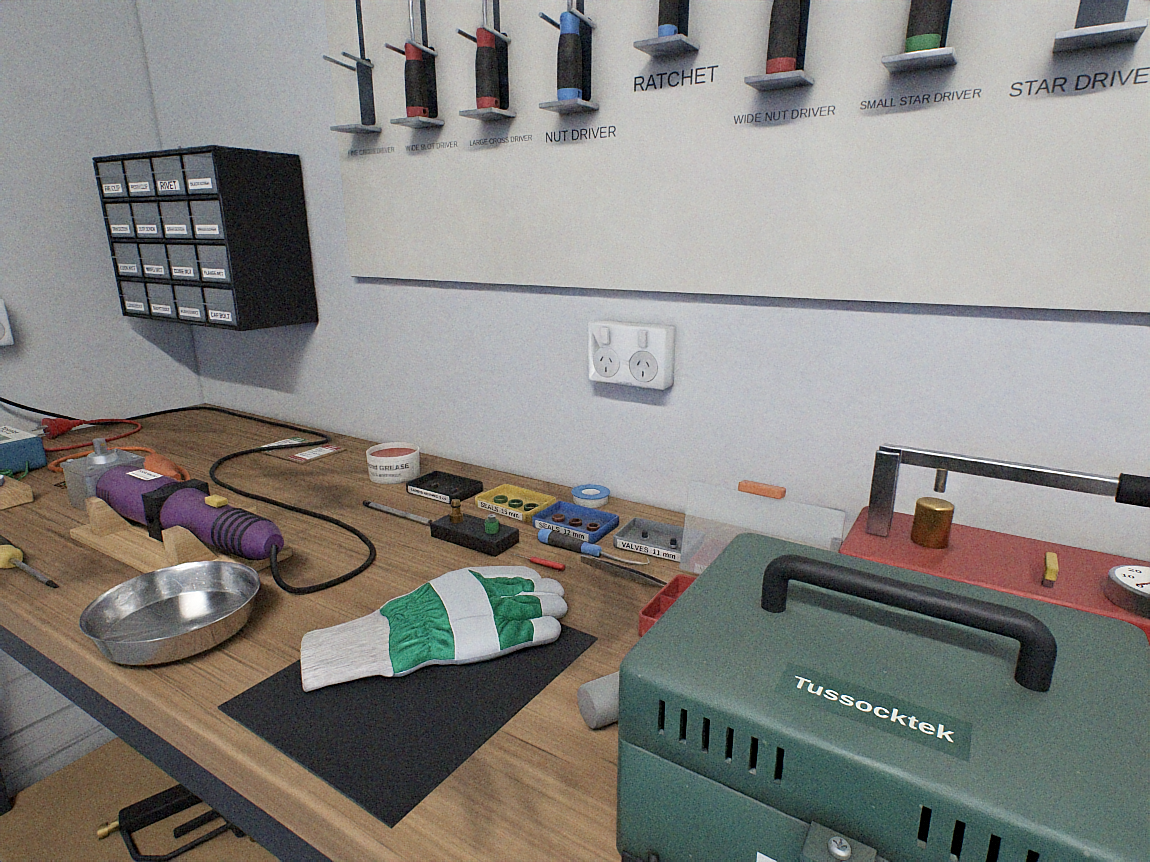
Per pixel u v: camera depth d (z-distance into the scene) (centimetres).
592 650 64.6
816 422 83.8
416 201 108.3
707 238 84.0
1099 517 70.6
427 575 78.8
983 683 37.0
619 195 89.1
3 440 111.7
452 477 107.1
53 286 133.0
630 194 88.2
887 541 64.8
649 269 89.2
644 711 38.2
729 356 87.8
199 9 128.1
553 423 106.0
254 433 134.8
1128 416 67.4
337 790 48.6
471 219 103.2
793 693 36.1
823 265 77.5
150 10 136.0
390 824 45.6
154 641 59.5
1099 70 61.5
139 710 60.4
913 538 64.7
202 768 65.9
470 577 69.9
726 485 92.4
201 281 120.9
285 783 49.3
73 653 66.1
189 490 82.3
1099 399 68.2
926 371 75.9
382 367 124.4
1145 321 65.0
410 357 119.8
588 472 104.5
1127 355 66.3
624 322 93.7
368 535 89.2
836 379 81.3
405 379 121.8
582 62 87.6
